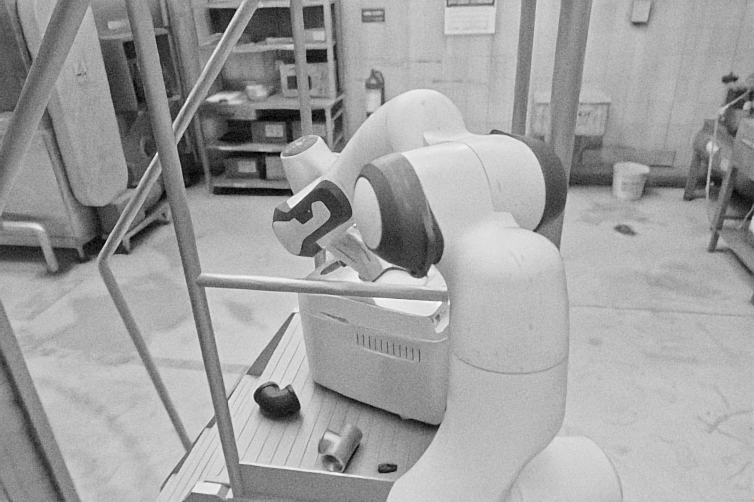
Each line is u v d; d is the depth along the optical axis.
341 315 1.113
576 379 2.756
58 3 0.651
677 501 2.107
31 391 1.514
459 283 0.473
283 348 1.413
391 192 0.468
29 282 3.857
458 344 0.483
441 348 1.041
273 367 1.345
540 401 0.470
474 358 0.470
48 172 3.708
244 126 5.559
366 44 5.000
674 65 4.649
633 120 4.900
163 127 0.703
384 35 4.939
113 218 4.090
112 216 4.083
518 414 0.471
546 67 4.828
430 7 4.771
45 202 3.824
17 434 1.499
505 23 4.727
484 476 0.494
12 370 1.447
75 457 2.402
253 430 1.160
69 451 2.434
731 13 4.413
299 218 0.782
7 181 0.786
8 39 3.350
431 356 1.047
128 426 2.561
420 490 0.526
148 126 4.696
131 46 4.373
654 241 4.122
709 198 4.852
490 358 0.460
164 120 0.702
